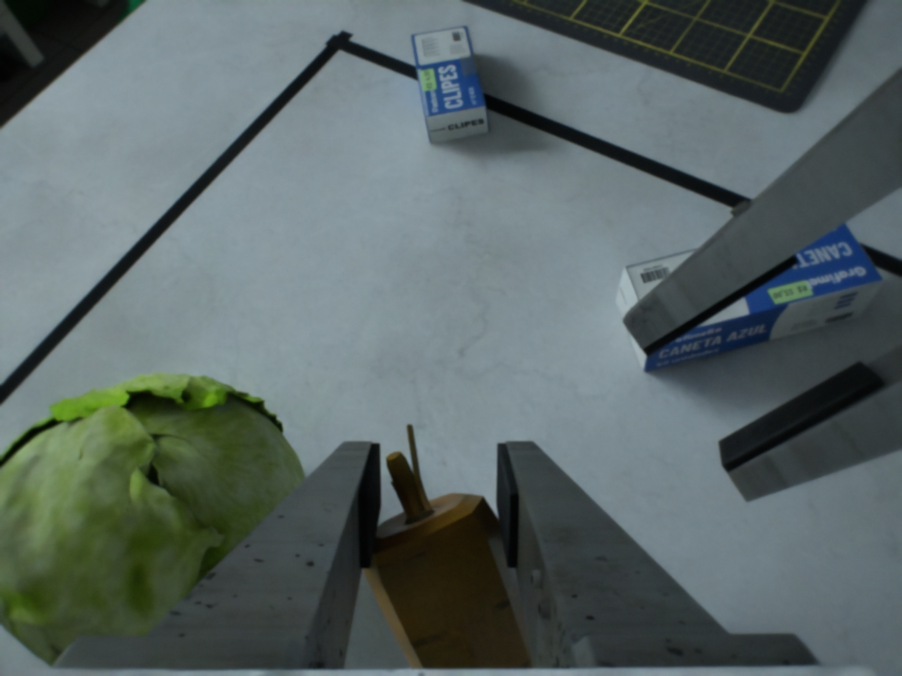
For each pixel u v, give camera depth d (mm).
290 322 577
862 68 628
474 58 647
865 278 482
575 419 512
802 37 649
